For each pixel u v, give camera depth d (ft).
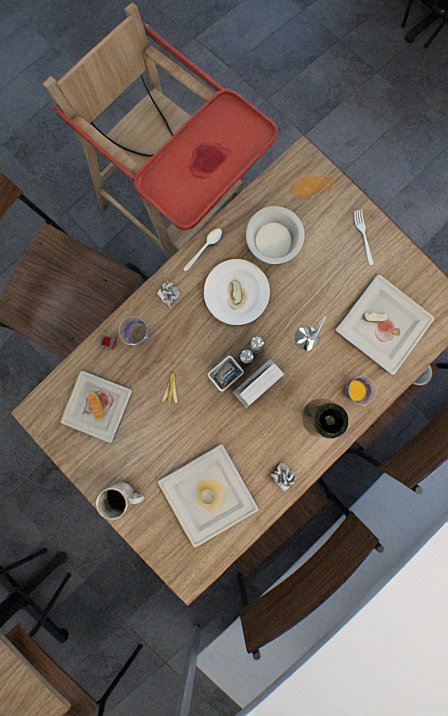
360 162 6.741
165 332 4.062
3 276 6.596
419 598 3.424
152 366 4.039
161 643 6.207
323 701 3.360
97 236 6.643
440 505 5.626
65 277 5.103
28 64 6.866
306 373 4.038
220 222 4.139
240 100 4.156
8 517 6.333
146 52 4.256
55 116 6.791
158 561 3.912
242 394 3.625
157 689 6.153
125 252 6.626
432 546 3.455
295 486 3.964
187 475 3.928
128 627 6.223
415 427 6.447
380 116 6.801
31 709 3.795
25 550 6.299
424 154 6.757
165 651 6.198
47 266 5.112
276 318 4.074
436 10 6.729
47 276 5.103
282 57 6.874
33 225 6.655
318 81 6.843
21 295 5.087
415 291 4.096
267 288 4.032
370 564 5.570
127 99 6.811
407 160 6.747
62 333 5.055
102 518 6.340
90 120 4.473
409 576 3.438
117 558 6.298
